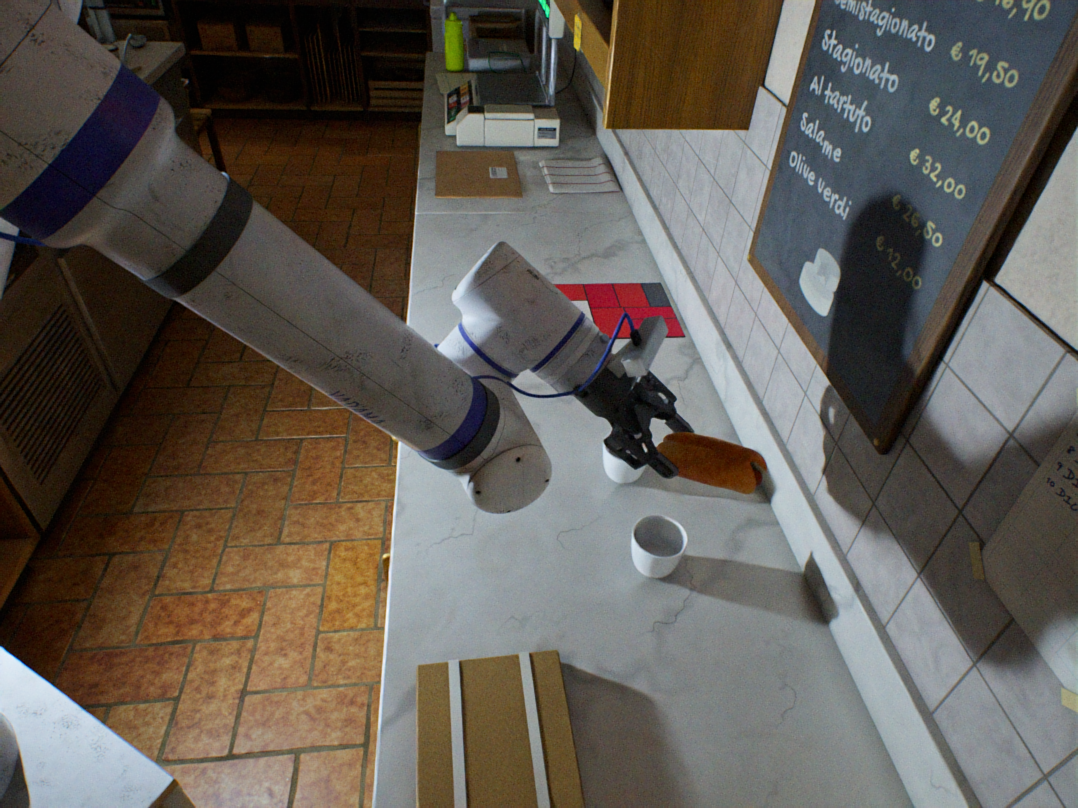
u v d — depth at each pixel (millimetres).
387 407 635
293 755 1618
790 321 989
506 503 769
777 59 1049
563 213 1839
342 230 3628
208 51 4502
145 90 452
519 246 1685
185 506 2169
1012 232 617
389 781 744
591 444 1161
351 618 1897
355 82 4862
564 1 1460
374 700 1727
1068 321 563
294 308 542
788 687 848
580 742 785
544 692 808
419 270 1574
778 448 1044
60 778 763
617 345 1386
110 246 470
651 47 1041
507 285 810
